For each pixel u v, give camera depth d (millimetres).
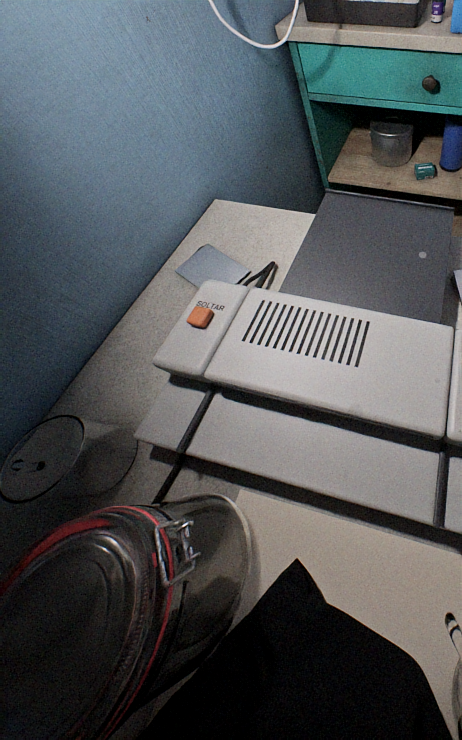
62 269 367
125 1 389
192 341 337
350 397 302
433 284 429
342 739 222
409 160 1107
